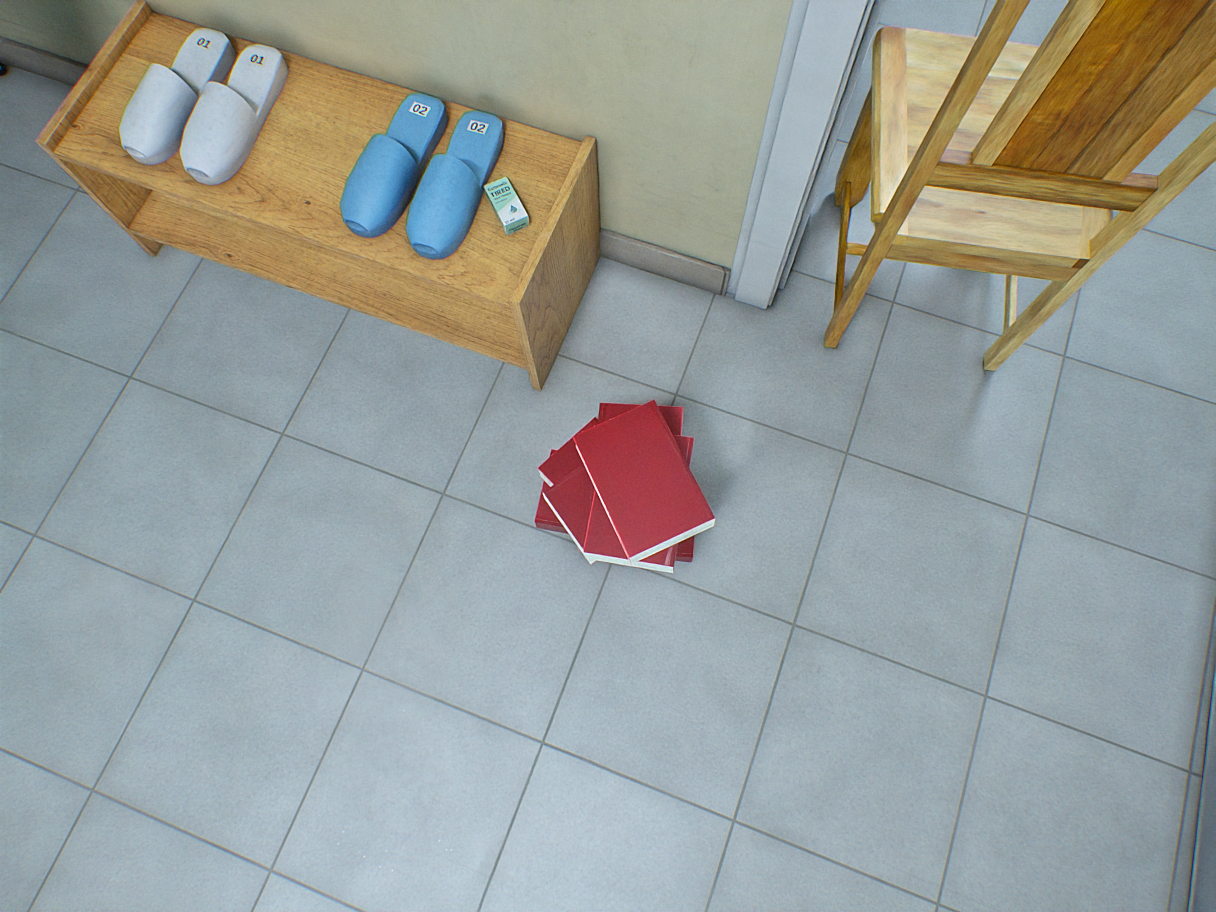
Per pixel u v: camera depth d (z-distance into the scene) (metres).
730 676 1.405
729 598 1.447
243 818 1.347
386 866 1.321
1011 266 1.257
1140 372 1.568
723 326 1.613
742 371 1.582
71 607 1.460
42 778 1.371
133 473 1.537
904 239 1.234
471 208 1.297
